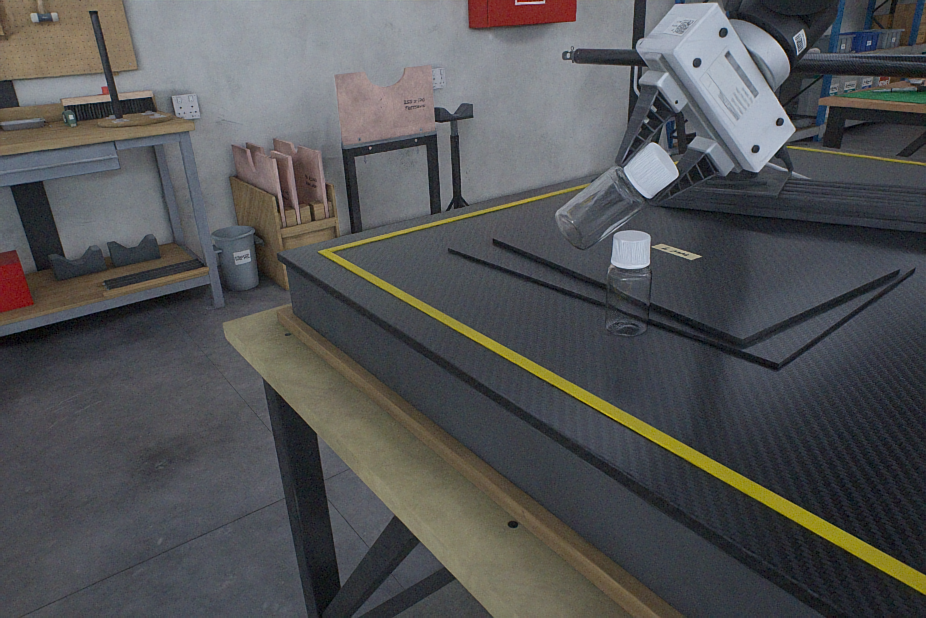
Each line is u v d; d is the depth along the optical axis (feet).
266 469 6.875
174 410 8.009
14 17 9.713
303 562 3.398
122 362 9.219
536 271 2.436
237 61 11.805
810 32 1.491
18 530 6.202
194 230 12.260
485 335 2.005
